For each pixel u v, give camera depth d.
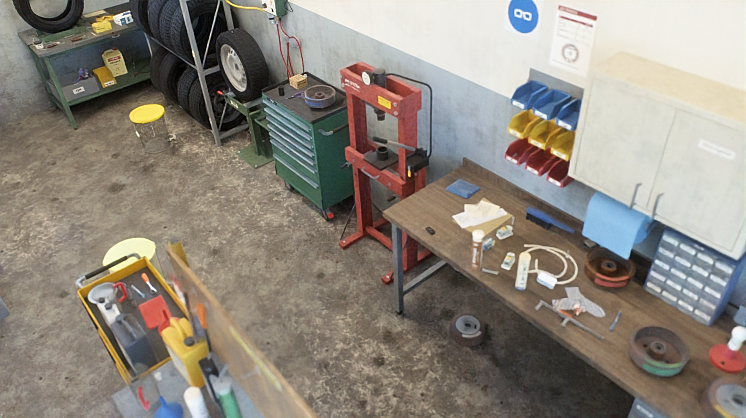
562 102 2.905
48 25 5.788
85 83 6.256
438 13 3.414
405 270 4.322
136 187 5.354
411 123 3.598
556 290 2.948
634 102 2.410
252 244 4.674
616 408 3.417
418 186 3.826
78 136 6.111
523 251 3.176
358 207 4.492
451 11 3.327
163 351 2.910
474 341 3.789
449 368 3.683
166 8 5.226
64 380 3.758
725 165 2.231
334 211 4.946
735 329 2.470
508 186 3.569
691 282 2.688
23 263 4.635
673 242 2.669
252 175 5.411
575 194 3.208
